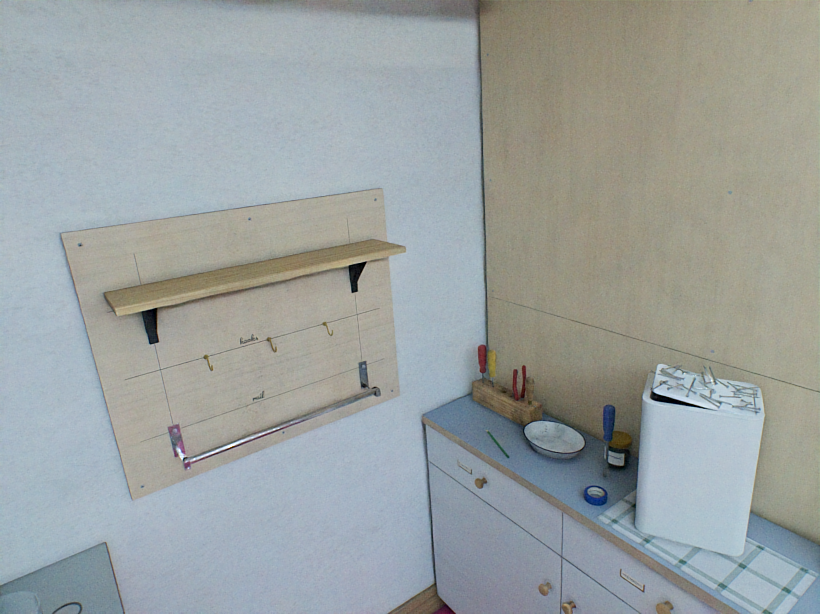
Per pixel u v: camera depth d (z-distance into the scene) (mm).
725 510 1170
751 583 1131
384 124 1586
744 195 1185
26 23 1075
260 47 1340
